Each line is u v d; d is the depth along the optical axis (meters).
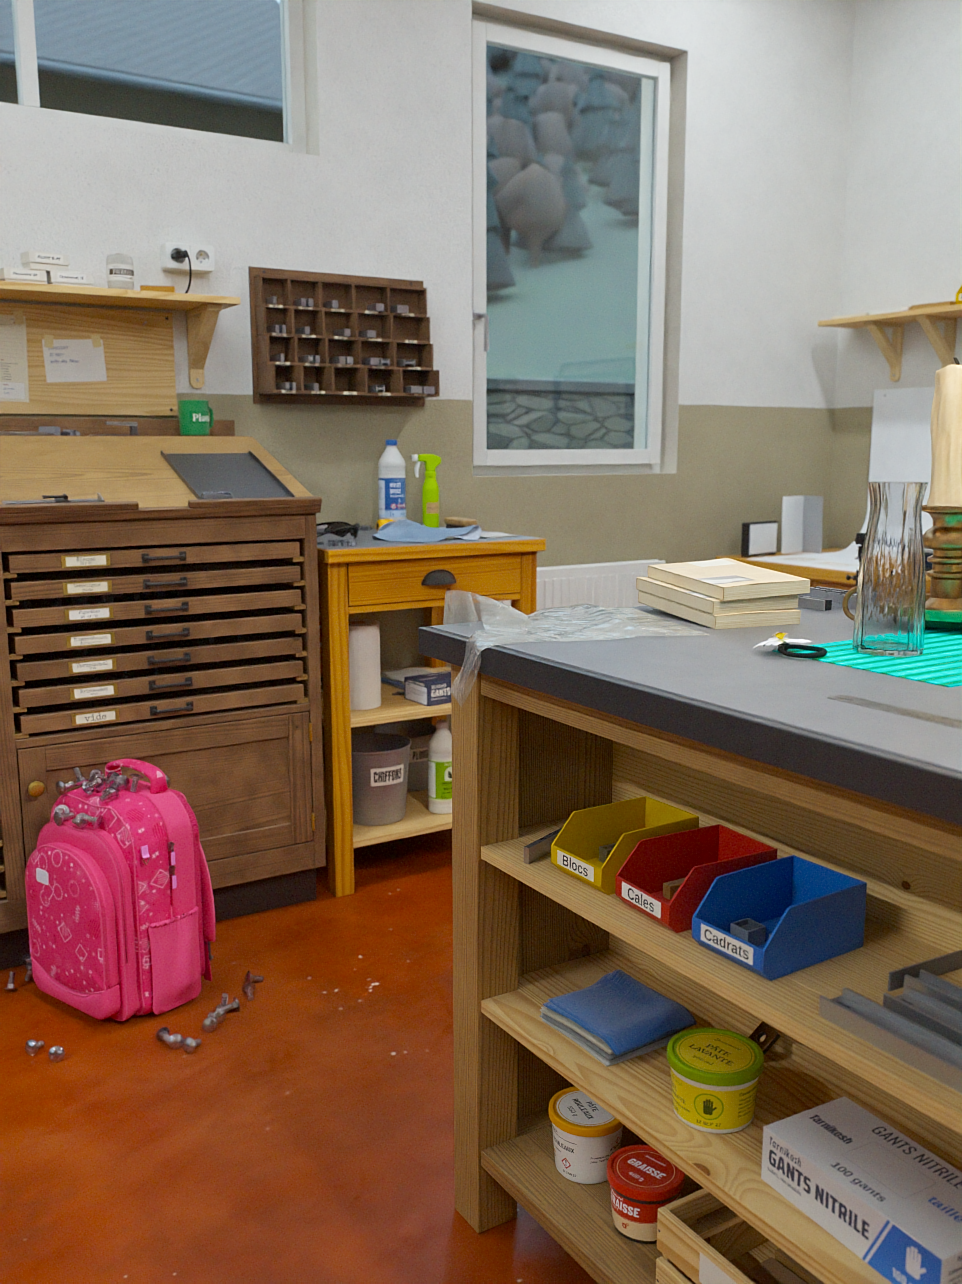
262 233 3.158
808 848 1.411
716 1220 1.513
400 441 3.476
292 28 3.208
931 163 3.984
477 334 3.618
